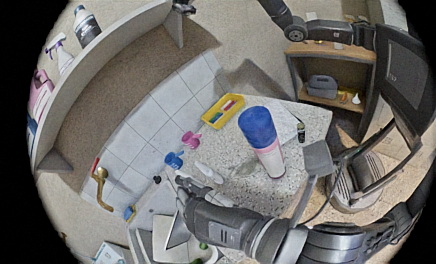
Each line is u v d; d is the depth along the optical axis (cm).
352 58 56.9
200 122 64.0
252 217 12.0
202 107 62.6
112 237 34.1
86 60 14.3
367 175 46.3
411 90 8.7
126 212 39.5
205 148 52.7
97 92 28.8
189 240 42.8
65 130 19.4
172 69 48.1
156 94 46.0
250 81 81.0
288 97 122.9
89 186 28.4
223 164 43.2
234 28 61.1
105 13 17.8
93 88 27.1
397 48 8.7
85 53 12.2
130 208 41.8
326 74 115.7
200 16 46.5
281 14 28.9
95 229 26.1
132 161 44.2
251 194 32.0
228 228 11.2
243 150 43.8
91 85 26.1
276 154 23.8
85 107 26.1
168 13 30.3
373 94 62.1
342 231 5.3
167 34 40.9
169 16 31.5
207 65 57.7
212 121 61.8
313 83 116.9
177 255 34.3
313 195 85.5
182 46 45.6
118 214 39.2
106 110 33.3
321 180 90.3
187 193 16.8
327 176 78.1
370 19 33.8
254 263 62.9
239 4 56.7
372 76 51.5
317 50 74.4
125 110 39.1
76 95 20.5
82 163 26.7
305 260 5.5
